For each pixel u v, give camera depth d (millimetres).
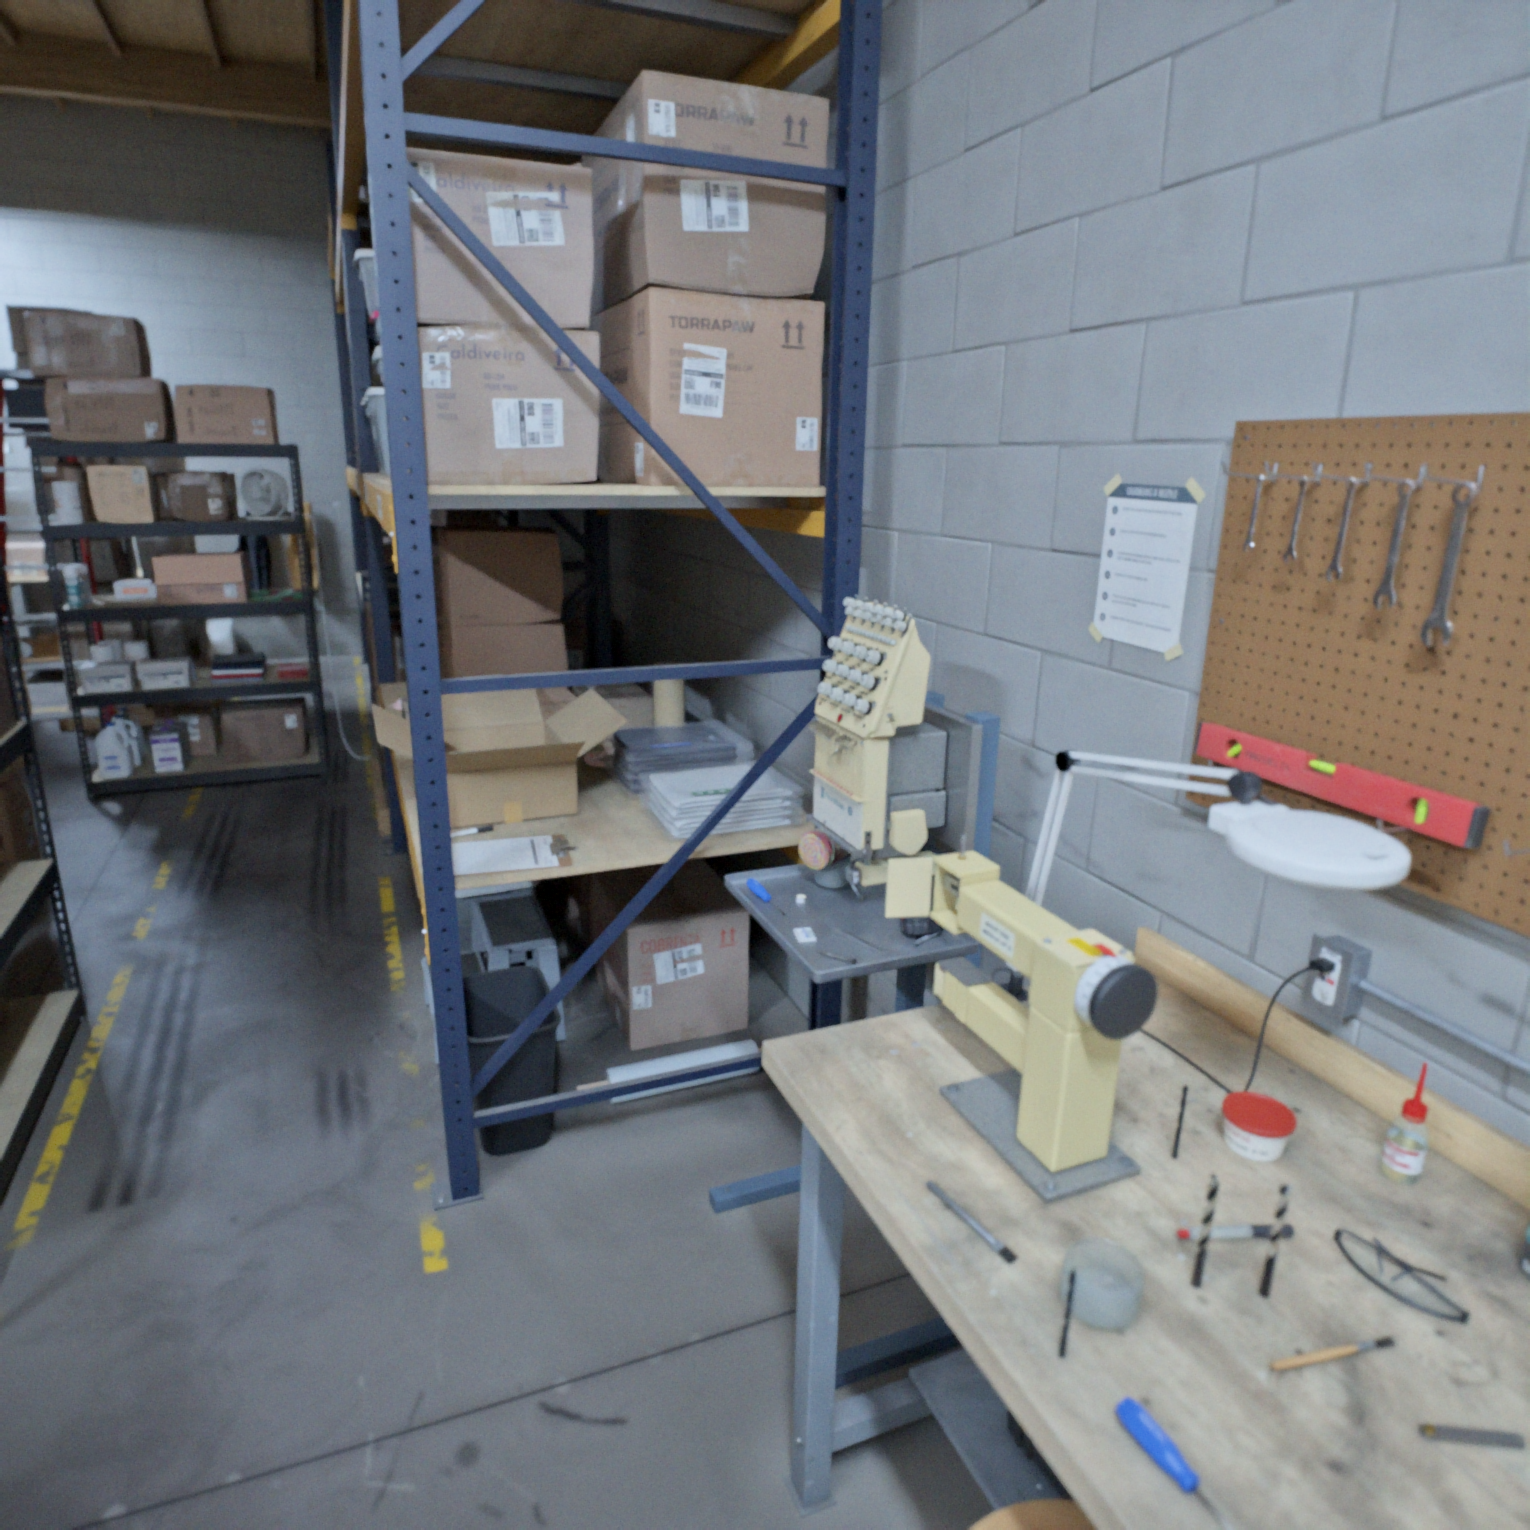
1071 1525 1136
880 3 2141
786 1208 2509
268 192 8338
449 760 2575
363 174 3701
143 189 8008
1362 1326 1056
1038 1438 965
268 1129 2762
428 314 2093
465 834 2678
